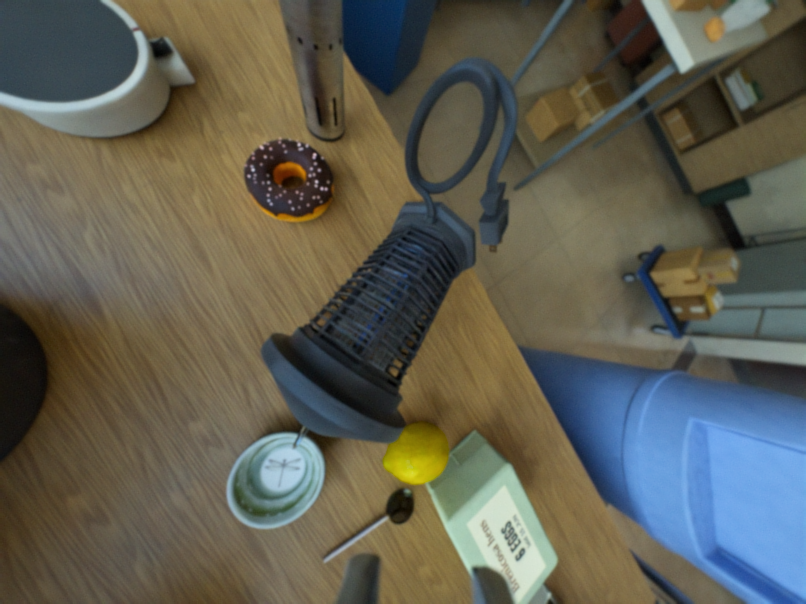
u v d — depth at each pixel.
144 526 0.176
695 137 2.023
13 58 0.160
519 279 1.352
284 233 0.241
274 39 0.266
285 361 0.113
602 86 1.416
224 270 0.219
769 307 1.336
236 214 0.229
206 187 0.223
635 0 1.889
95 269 0.188
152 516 0.178
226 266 0.220
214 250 0.218
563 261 1.494
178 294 0.205
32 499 0.159
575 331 1.442
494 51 1.583
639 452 0.431
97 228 0.192
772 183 1.982
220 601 0.183
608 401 0.521
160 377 0.192
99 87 0.174
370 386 0.125
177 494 0.185
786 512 0.317
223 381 0.207
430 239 0.178
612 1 2.170
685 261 1.384
